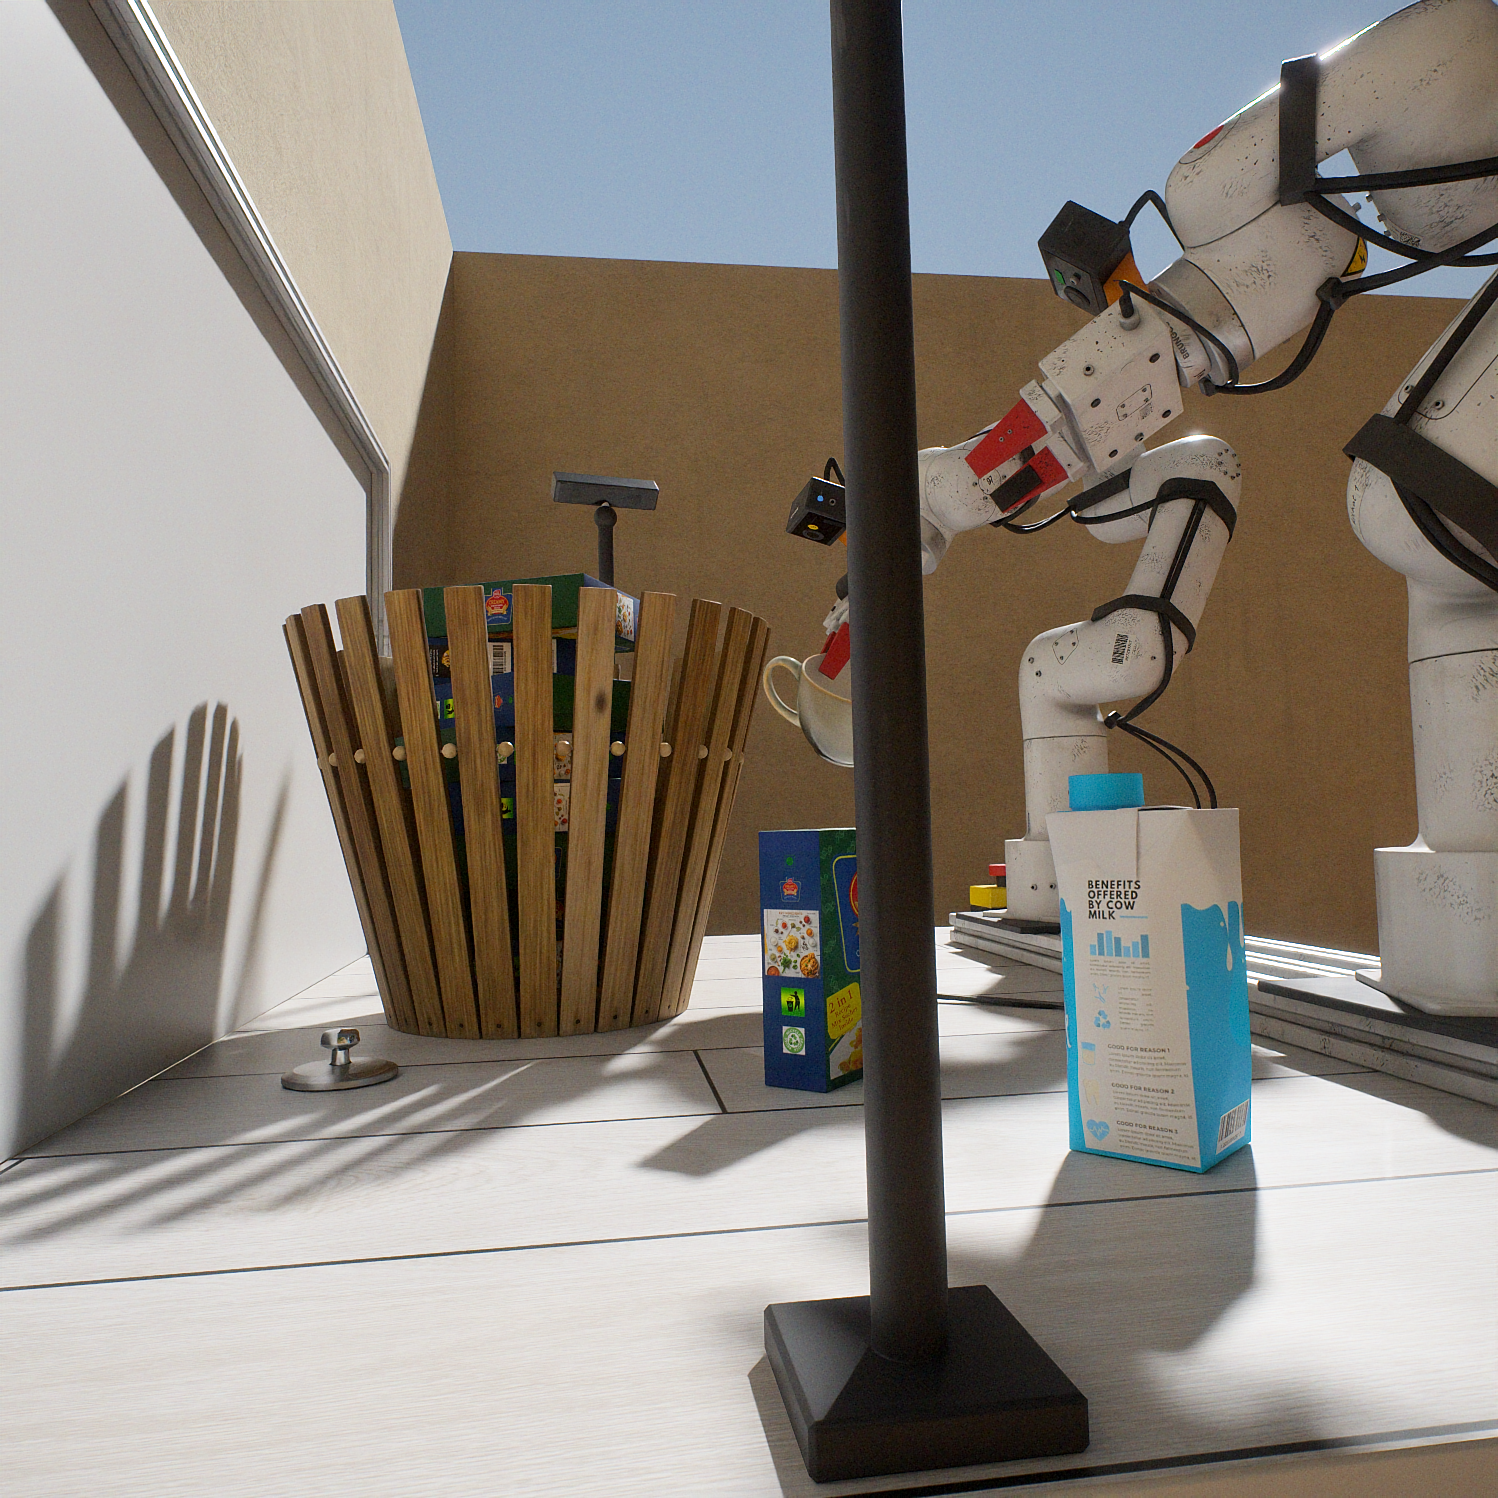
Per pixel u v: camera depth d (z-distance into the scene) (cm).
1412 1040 54.3
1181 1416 24.8
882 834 26.0
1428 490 48.5
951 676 376.0
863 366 26.8
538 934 70.8
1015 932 100.8
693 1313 30.7
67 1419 25.9
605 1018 73.4
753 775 364.1
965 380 384.2
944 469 98.6
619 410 366.3
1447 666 56.5
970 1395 23.6
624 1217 38.4
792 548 371.3
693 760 74.6
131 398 61.4
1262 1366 27.0
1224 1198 38.8
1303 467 400.1
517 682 67.9
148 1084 61.2
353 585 120.4
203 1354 29.0
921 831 26.1
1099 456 72.7
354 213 207.0
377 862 72.6
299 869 95.9
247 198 76.8
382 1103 55.6
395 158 253.3
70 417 54.0
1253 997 67.2
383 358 234.4
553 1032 72.1
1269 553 395.8
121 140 60.6
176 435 68.2
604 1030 73.5
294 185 164.4
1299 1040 62.9
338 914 110.7
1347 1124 47.5
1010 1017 75.1
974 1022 73.6
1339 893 390.5
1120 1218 37.1
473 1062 64.9
